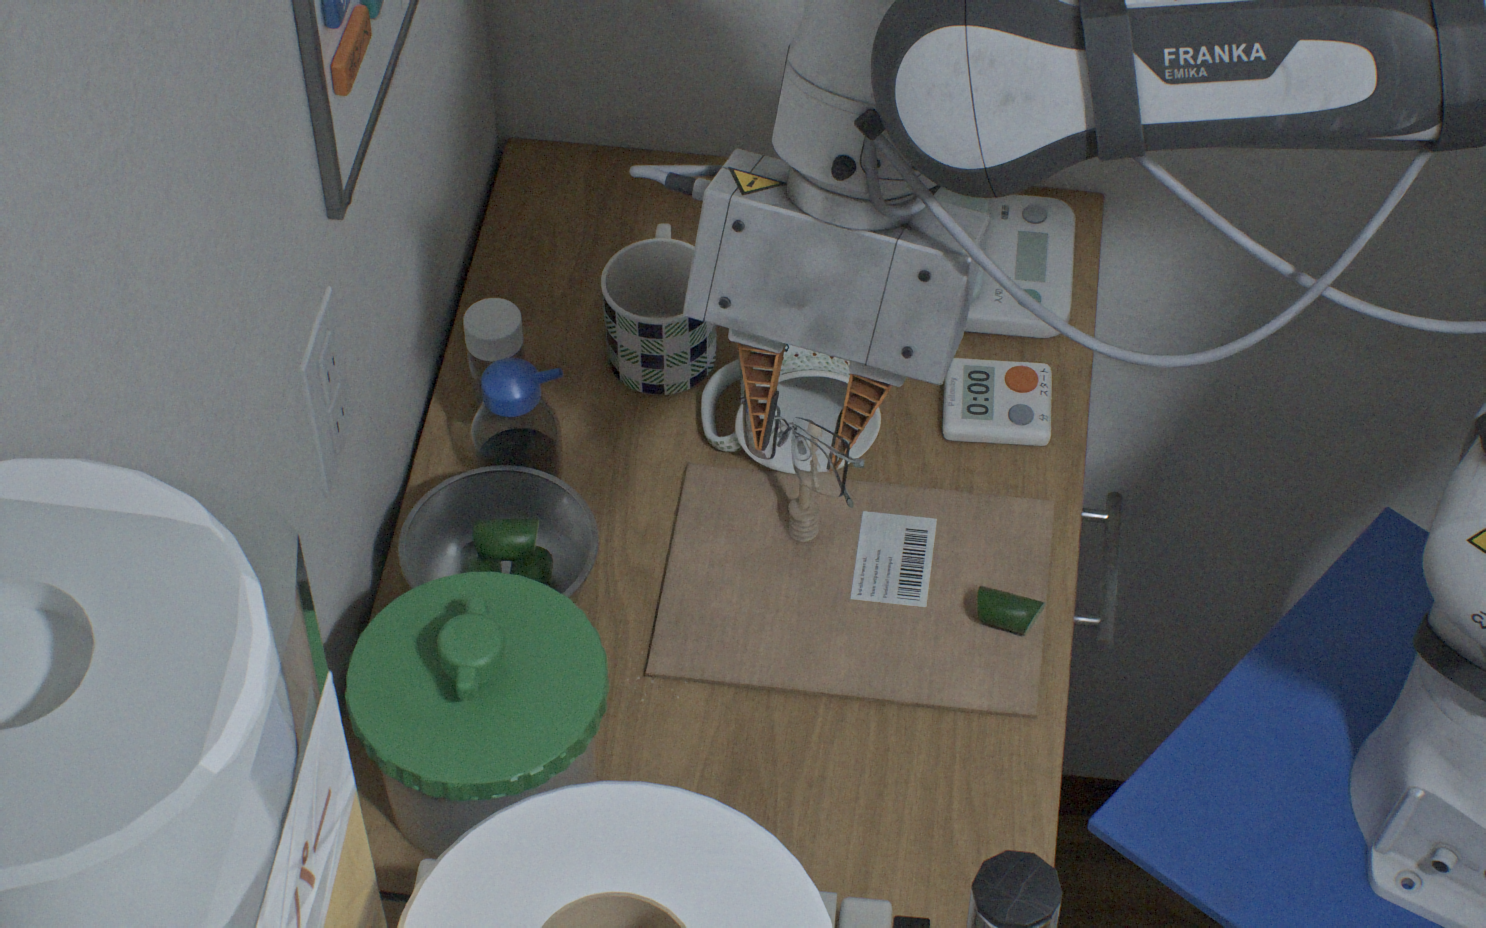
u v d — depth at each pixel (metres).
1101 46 1.098
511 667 1.578
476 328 1.792
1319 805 1.641
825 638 1.725
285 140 1.453
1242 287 2.052
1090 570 2.347
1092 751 2.560
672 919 0.636
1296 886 1.603
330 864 0.616
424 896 0.640
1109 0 1.111
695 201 1.991
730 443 1.809
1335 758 1.663
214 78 1.311
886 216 1.284
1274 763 1.661
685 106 1.990
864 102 1.250
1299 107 1.085
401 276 1.770
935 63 1.125
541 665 1.579
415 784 1.542
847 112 1.254
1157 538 2.300
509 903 0.638
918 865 1.618
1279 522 2.260
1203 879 1.607
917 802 1.648
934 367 1.319
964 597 1.745
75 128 1.121
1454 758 1.529
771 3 1.901
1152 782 1.653
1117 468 2.237
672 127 2.009
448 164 1.878
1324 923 1.586
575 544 1.756
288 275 1.490
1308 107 1.084
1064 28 1.109
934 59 1.125
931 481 1.815
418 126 1.771
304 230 1.513
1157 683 2.461
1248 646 2.399
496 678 1.573
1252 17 1.080
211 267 1.342
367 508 1.742
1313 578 2.312
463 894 0.640
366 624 1.773
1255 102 1.090
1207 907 1.598
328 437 1.608
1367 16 1.063
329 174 1.530
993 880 0.720
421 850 1.627
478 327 1.792
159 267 1.258
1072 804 2.623
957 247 1.298
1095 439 2.212
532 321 1.913
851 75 1.247
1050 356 1.888
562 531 1.765
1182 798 1.645
